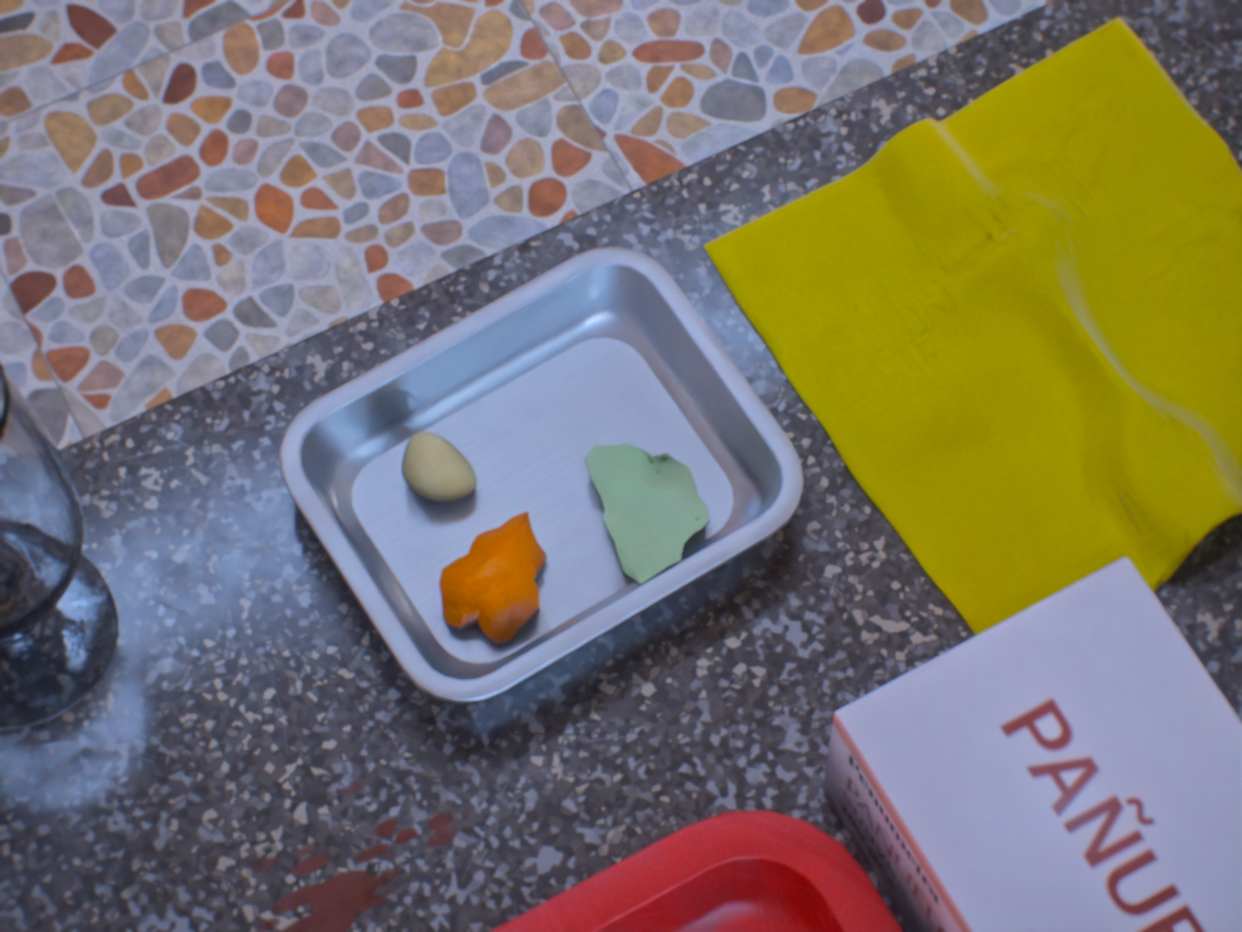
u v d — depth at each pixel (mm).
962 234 1237
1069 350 1211
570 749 1162
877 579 1188
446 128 2307
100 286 2256
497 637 1168
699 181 1257
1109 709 1087
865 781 1089
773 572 1189
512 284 1239
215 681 1173
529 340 1218
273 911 1137
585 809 1152
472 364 1210
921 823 1071
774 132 1266
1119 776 1077
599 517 1196
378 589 1159
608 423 1211
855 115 1269
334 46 2335
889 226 1246
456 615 1170
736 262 1241
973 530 1195
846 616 1182
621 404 1214
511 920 1107
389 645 1147
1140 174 1255
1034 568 1188
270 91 2320
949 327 1224
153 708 1169
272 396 1220
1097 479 1198
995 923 1057
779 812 1152
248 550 1194
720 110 2312
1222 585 1186
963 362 1218
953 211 1236
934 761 1080
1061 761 1080
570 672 1174
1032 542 1193
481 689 1139
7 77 2326
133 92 2320
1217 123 1266
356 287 2255
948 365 1219
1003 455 1207
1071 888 1062
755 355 1226
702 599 1185
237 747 1163
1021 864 1065
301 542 1195
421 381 1200
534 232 2272
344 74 2325
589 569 1187
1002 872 1064
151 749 1162
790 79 2322
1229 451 1203
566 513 1196
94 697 1171
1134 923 1057
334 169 2293
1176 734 1083
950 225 1236
